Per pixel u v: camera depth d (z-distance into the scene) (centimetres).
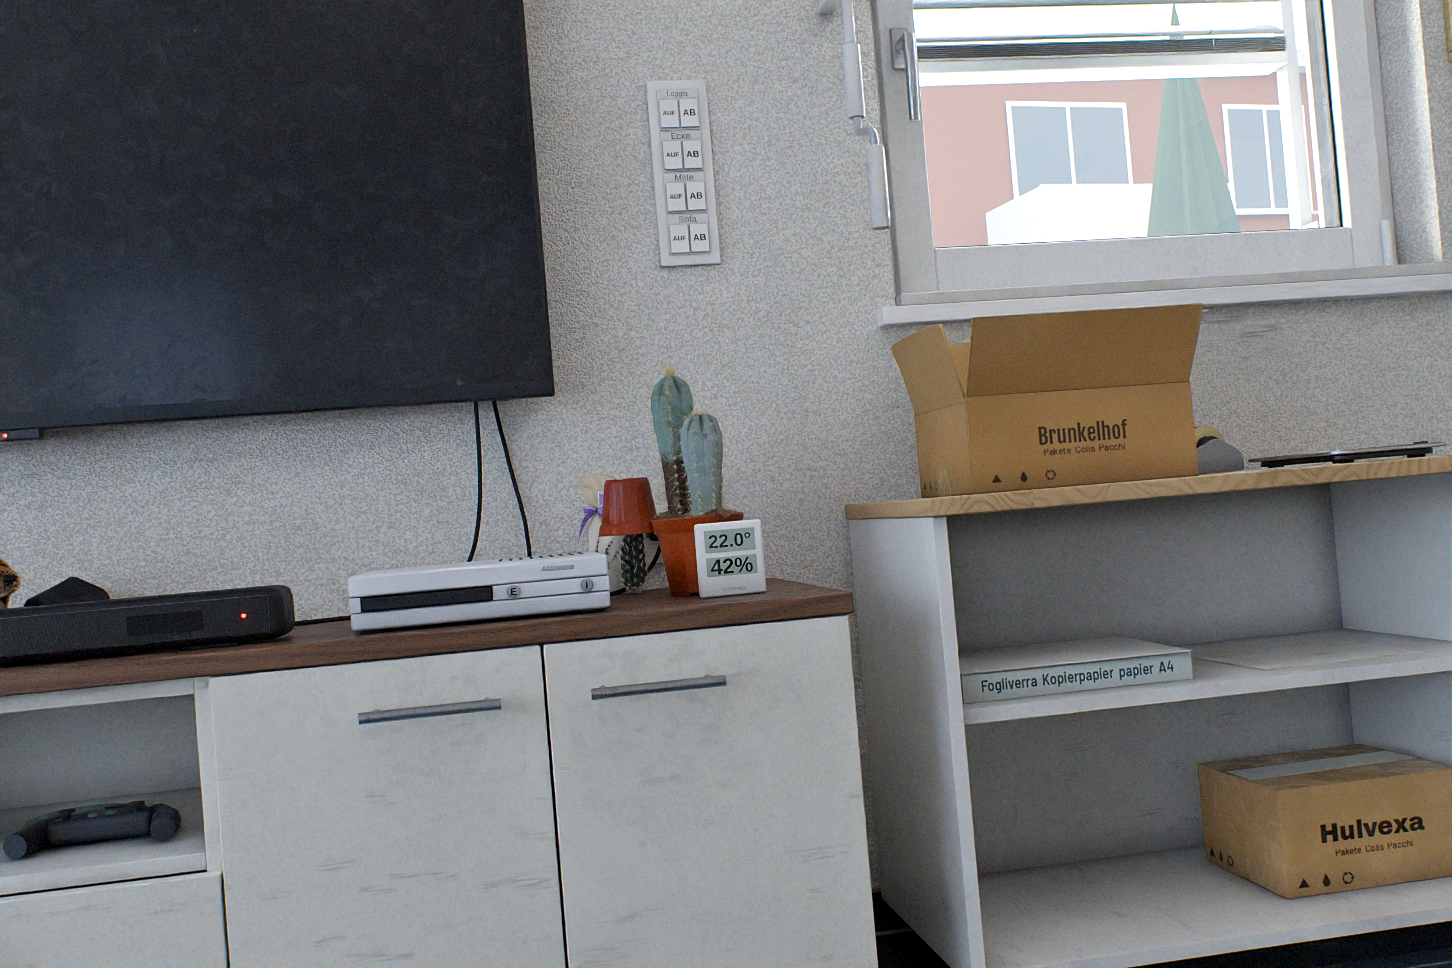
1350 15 216.0
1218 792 183.6
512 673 139.5
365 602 141.3
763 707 143.8
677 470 166.3
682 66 189.4
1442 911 161.6
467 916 137.9
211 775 136.1
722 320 189.1
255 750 135.0
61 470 174.0
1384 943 165.1
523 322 177.0
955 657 152.6
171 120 170.5
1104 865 190.4
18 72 167.7
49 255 167.6
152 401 169.0
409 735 137.6
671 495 167.3
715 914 142.2
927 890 166.3
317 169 173.3
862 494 191.6
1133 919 166.1
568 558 145.3
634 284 187.2
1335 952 164.0
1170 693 158.9
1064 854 193.4
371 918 136.3
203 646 140.6
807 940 143.7
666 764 141.8
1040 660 164.5
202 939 133.6
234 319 171.0
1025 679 160.4
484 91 177.2
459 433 182.6
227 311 170.8
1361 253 214.9
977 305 192.3
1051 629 194.3
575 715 140.4
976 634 192.4
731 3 190.9
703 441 161.8
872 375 192.5
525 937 138.8
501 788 138.9
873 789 188.8
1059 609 194.6
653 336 187.4
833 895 144.3
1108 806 194.8
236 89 172.0
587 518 177.6
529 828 139.2
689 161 187.8
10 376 166.3
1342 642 184.3
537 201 177.9
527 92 178.2
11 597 172.5
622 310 186.8
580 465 185.1
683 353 188.0
